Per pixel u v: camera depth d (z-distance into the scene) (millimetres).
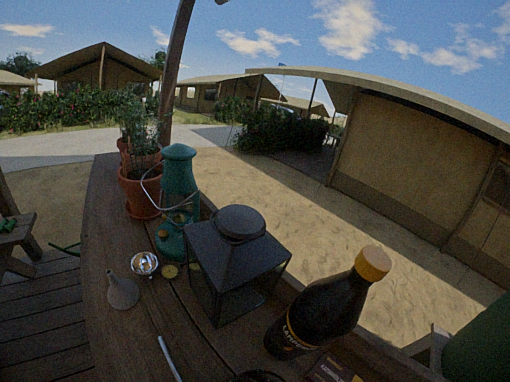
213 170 2760
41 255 579
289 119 4381
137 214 414
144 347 149
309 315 127
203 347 183
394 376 113
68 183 1381
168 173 285
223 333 215
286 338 150
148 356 139
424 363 350
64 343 281
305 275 1230
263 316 261
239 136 3803
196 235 211
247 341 209
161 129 1033
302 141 5288
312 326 120
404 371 103
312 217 2078
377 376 130
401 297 976
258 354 188
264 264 195
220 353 180
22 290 318
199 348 179
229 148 4099
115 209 413
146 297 233
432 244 1781
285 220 1916
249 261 186
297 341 135
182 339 186
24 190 916
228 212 211
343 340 195
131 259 295
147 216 426
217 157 3359
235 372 154
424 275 1198
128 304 198
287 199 2385
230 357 176
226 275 164
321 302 127
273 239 226
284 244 1549
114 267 258
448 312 700
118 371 98
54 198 1087
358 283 111
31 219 447
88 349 334
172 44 799
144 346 151
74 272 650
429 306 822
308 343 125
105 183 506
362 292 110
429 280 1119
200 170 2652
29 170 1206
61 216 966
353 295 111
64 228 887
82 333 383
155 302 231
